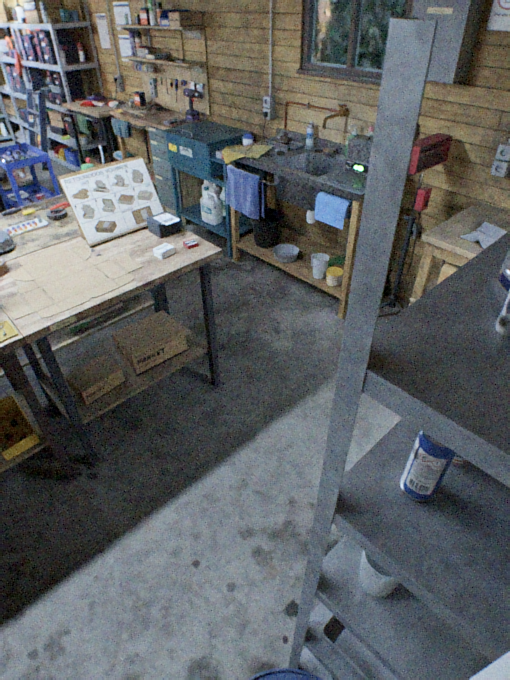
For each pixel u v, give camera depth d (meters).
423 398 0.413
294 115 3.113
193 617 1.553
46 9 4.329
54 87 4.931
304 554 1.731
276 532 1.805
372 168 0.333
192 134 3.377
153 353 2.164
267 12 2.873
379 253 0.366
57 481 1.999
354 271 0.396
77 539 1.783
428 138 2.249
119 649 1.471
